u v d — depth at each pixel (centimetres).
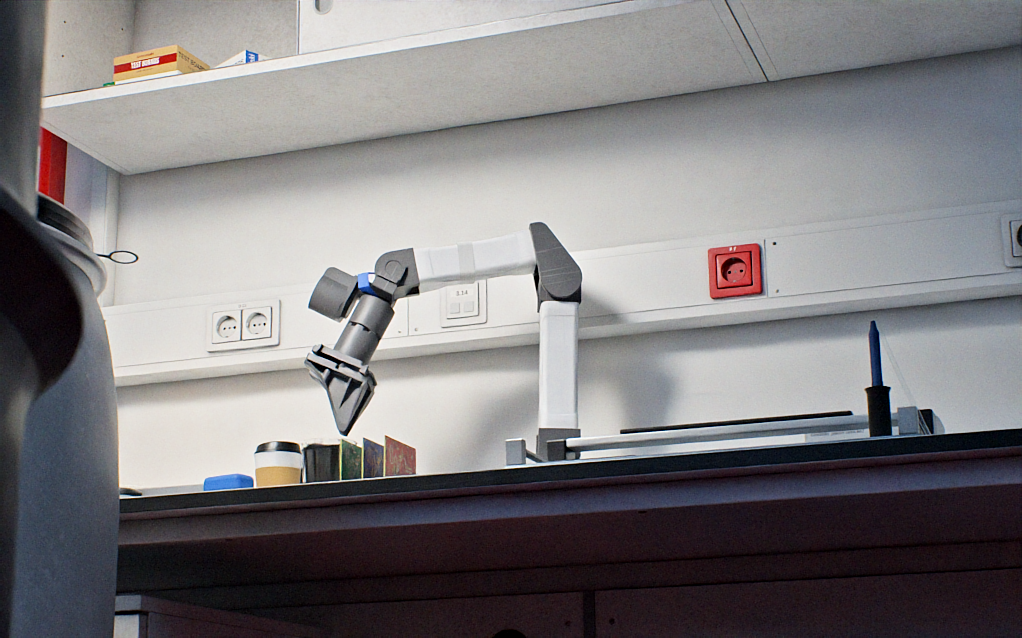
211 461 296.0
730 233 266.9
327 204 300.7
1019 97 264.3
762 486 187.8
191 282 306.2
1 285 32.7
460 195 292.4
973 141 265.0
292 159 305.3
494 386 281.8
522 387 280.1
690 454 186.6
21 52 36.2
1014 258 250.2
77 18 302.6
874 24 257.7
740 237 266.1
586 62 269.7
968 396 255.9
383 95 281.2
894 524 227.2
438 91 280.0
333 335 285.5
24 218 31.9
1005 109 264.6
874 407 201.0
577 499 194.5
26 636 149.2
